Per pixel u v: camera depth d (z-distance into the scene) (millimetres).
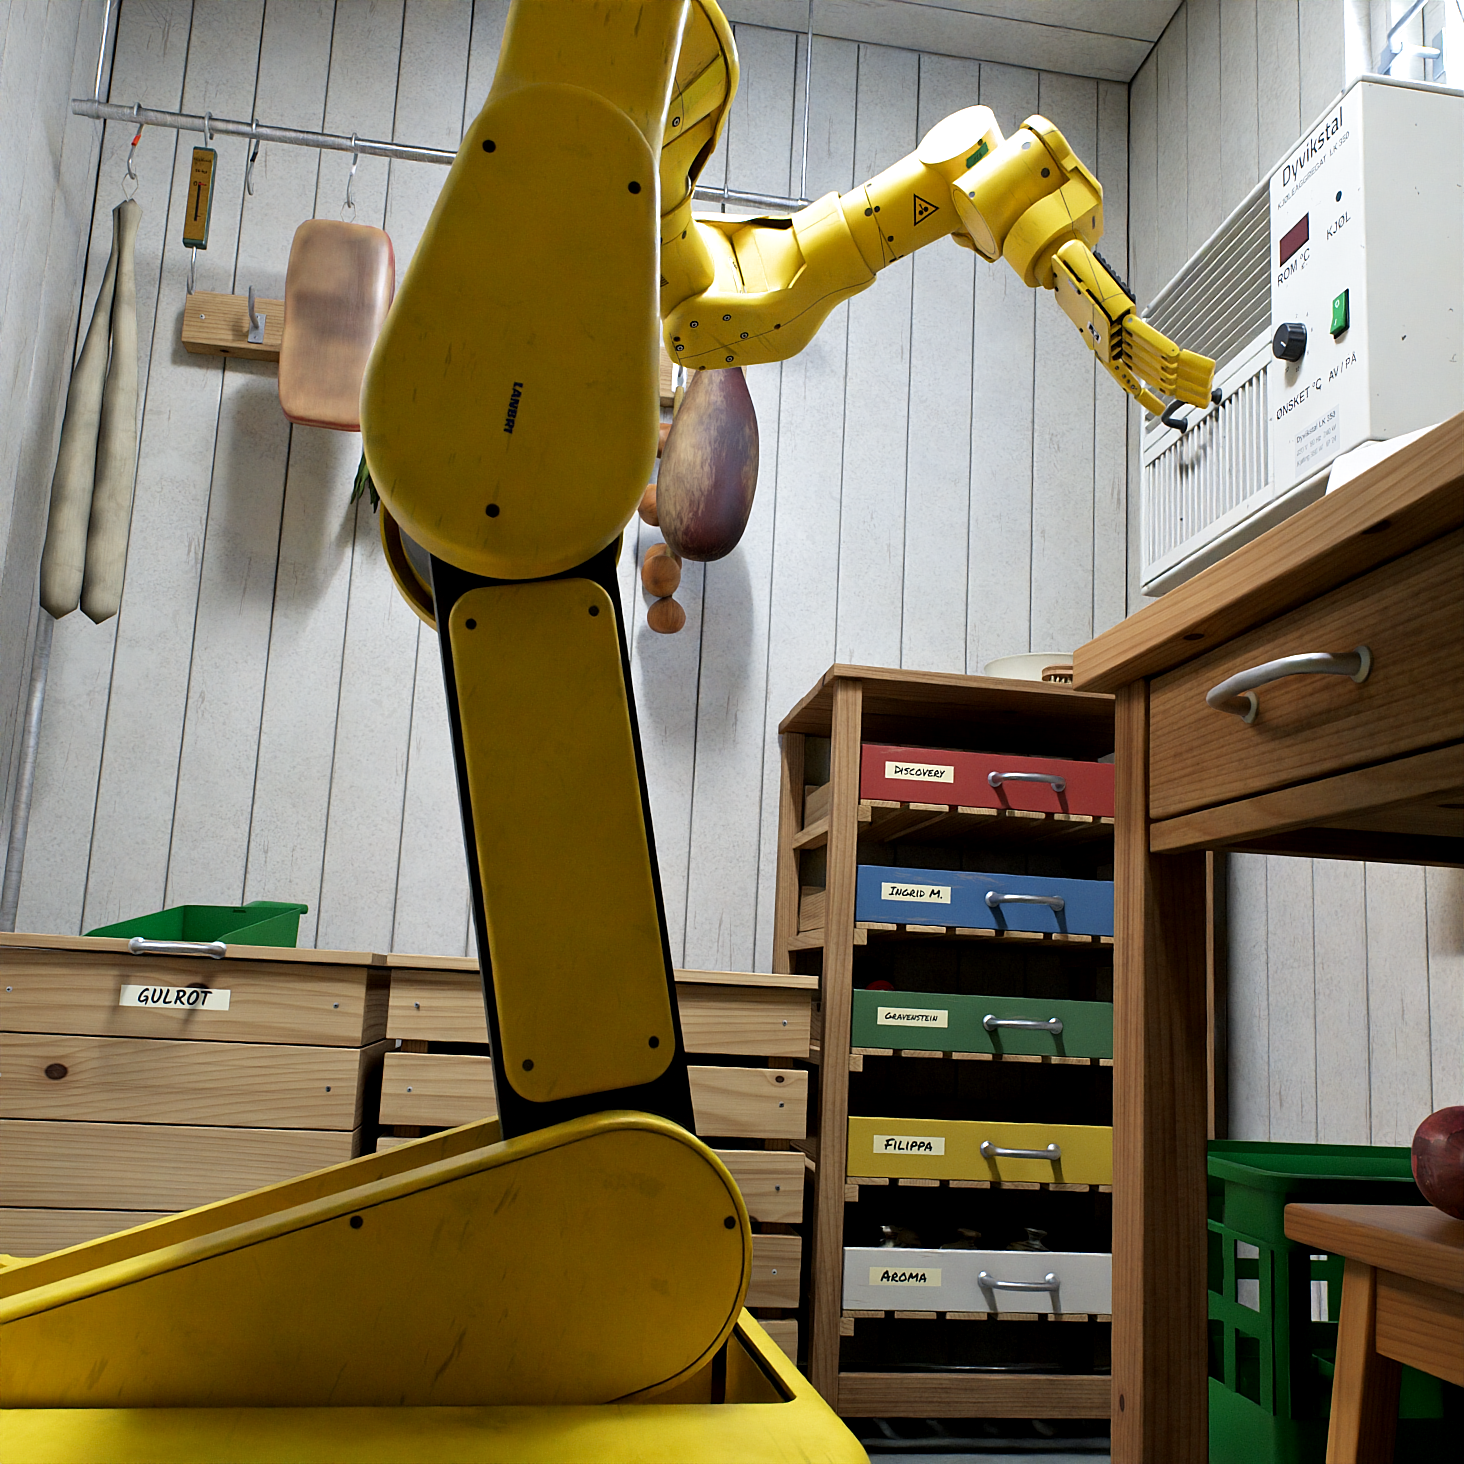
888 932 2021
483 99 2498
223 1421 613
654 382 742
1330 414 1516
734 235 1374
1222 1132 2064
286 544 2324
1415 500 711
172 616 2278
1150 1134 1043
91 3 2285
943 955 2397
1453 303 1484
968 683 1973
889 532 2497
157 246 2365
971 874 1952
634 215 751
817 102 2603
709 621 2420
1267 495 1642
